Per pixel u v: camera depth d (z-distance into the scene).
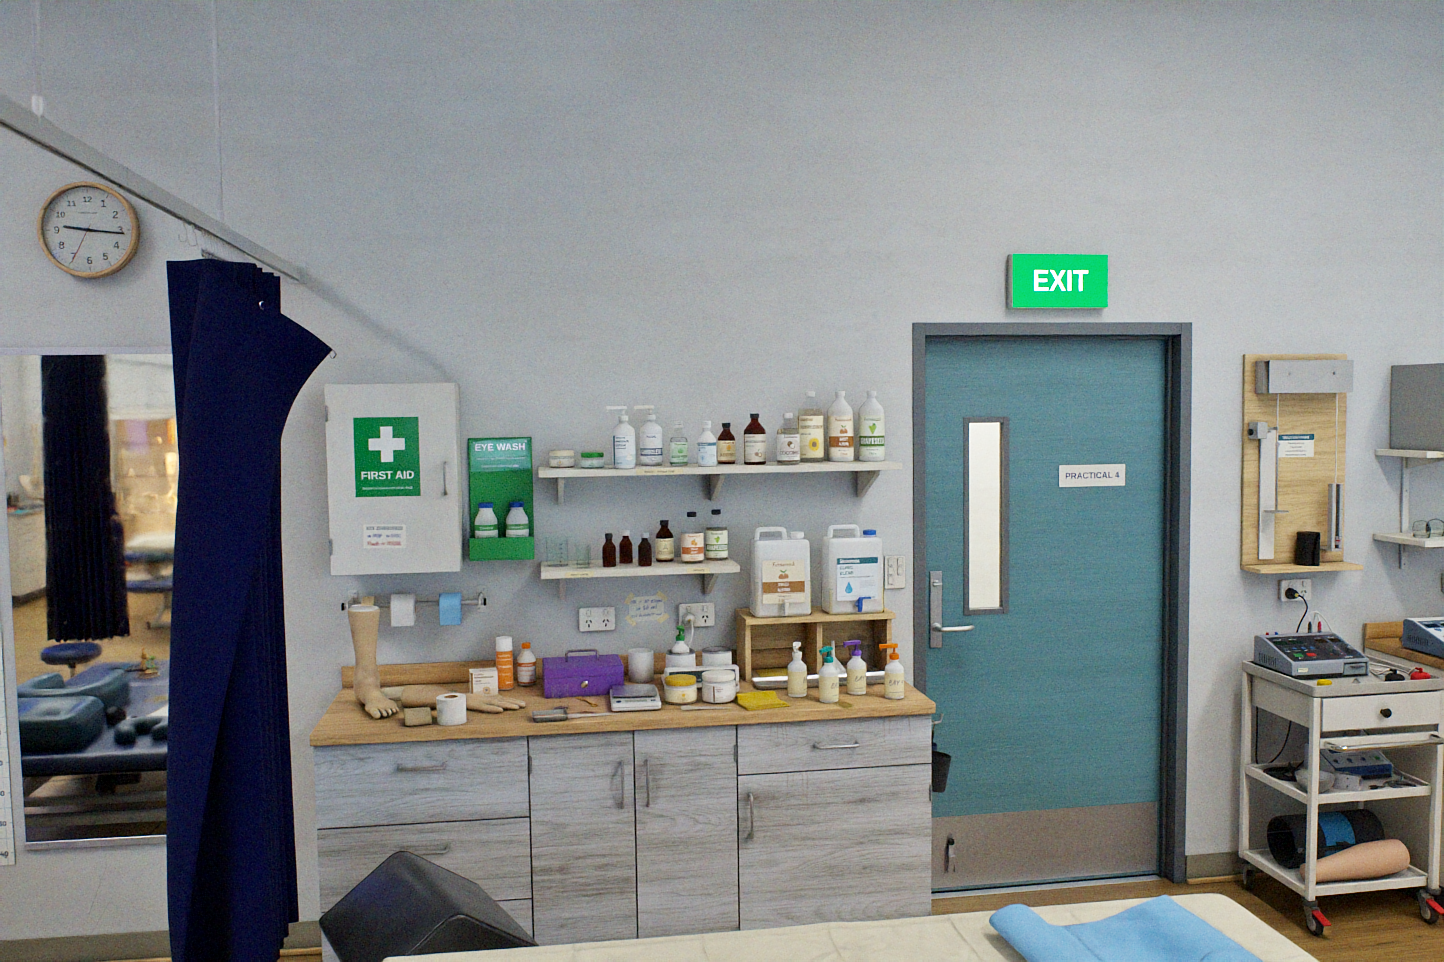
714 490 4.030
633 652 4.068
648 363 4.083
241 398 2.798
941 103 4.181
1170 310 4.355
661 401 4.097
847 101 4.131
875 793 3.694
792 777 3.651
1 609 3.818
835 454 4.060
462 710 3.507
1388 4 4.415
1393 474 4.533
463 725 3.489
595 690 3.827
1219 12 4.316
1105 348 4.417
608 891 3.587
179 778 2.769
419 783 3.483
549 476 3.778
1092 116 4.267
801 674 3.764
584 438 4.065
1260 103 4.361
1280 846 4.362
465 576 4.033
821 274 4.154
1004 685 4.437
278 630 3.169
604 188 4.025
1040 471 4.408
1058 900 4.363
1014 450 4.388
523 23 3.953
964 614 4.394
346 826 3.459
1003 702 4.441
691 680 3.704
